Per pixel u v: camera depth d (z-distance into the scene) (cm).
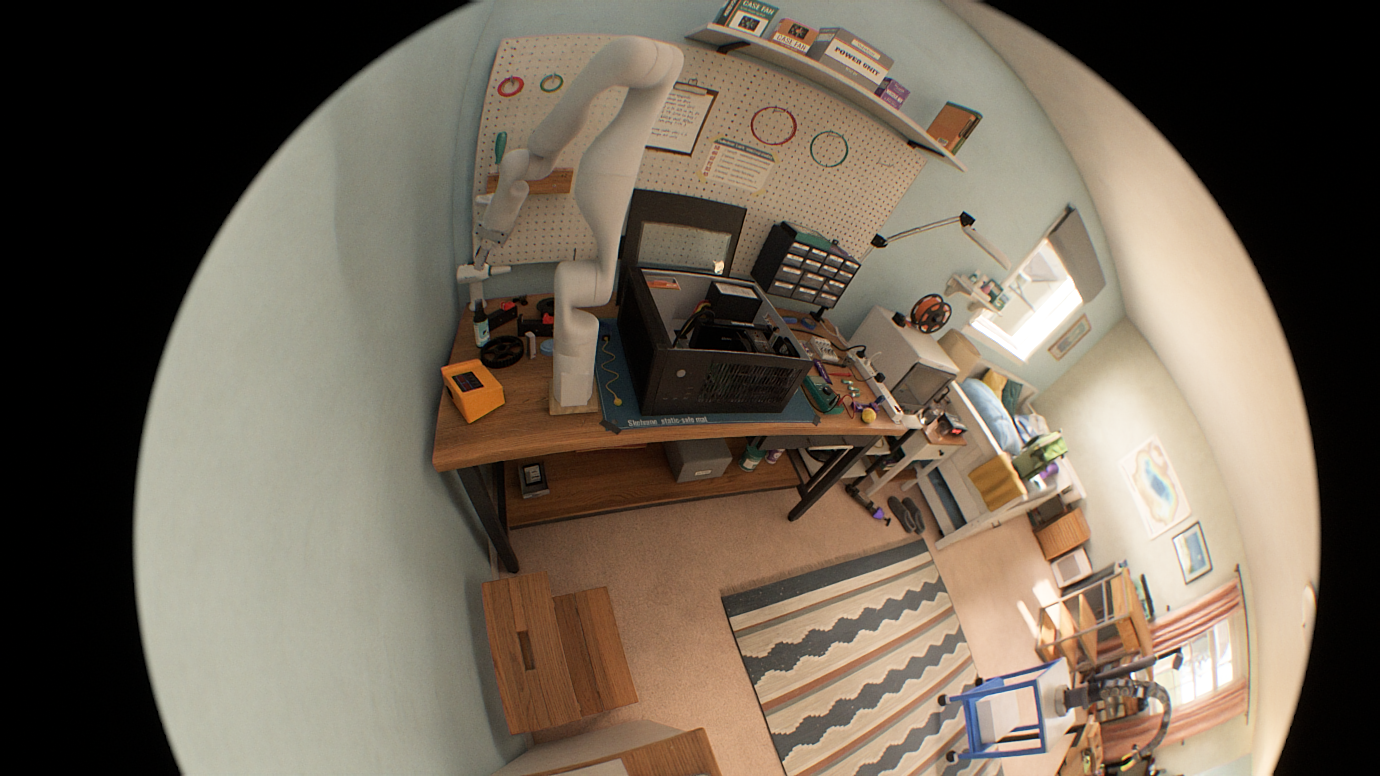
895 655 176.2
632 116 25.2
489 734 67.9
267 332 8.8
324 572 22.8
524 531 140.3
